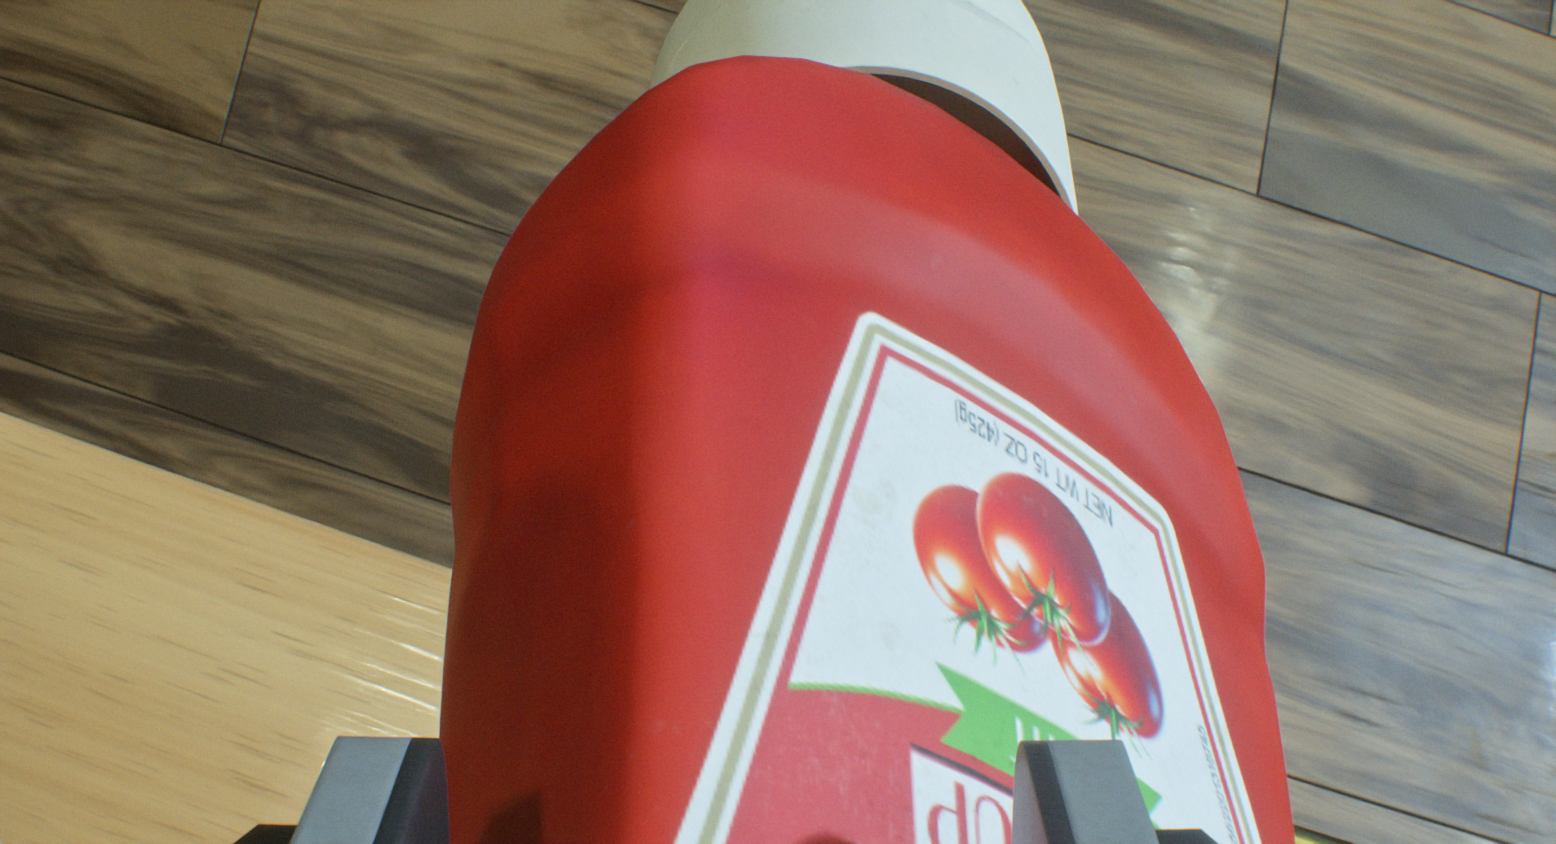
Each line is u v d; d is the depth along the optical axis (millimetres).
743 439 158
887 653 152
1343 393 1358
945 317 178
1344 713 1320
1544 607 1330
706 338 162
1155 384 192
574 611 154
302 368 1370
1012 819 136
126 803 473
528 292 175
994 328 181
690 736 139
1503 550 1338
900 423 167
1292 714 1320
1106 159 1390
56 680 478
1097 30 1407
